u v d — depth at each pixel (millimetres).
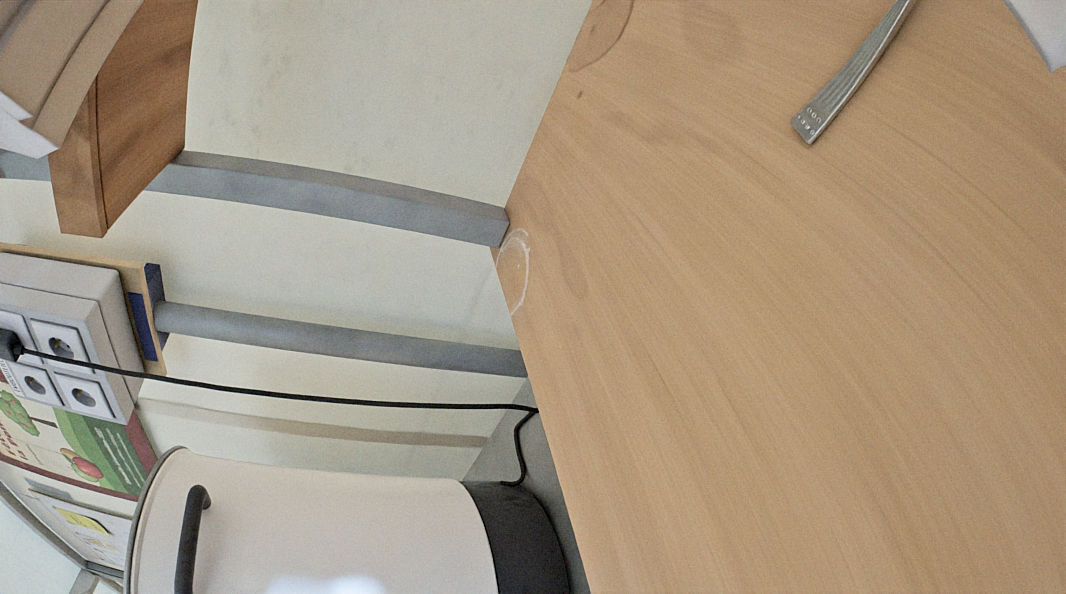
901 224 81
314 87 384
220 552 298
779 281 123
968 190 59
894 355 81
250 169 286
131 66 159
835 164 102
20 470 761
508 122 450
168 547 277
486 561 386
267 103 382
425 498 443
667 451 161
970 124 55
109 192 179
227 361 624
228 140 397
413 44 375
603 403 208
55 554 1119
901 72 74
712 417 143
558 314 263
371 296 587
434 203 336
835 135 101
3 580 720
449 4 352
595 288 229
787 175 121
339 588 319
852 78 90
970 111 54
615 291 212
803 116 111
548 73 417
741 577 113
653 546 156
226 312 508
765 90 128
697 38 163
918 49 66
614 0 233
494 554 399
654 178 191
